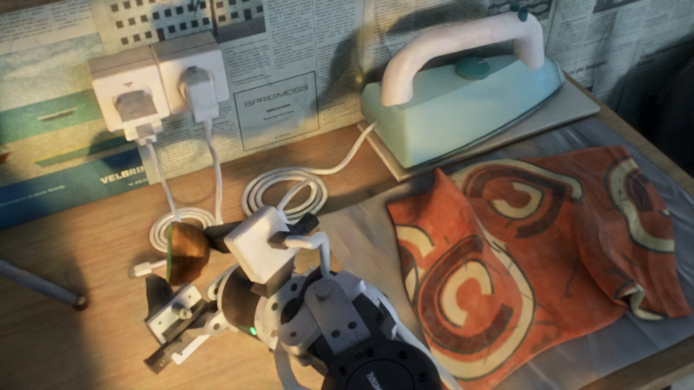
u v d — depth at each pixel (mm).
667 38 1035
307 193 786
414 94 778
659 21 997
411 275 680
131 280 701
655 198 744
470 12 834
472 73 792
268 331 458
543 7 882
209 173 815
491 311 640
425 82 794
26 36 628
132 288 694
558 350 619
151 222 759
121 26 660
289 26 739
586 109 868
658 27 1006
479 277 660
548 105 877
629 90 1082
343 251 712
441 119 773
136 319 666
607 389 601
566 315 642
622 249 694
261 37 733
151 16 667
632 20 971
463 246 689
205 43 685
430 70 810
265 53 749
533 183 769
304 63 781
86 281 702
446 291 665
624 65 1036
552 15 899
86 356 638
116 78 652
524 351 615
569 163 792
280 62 766
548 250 699
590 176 769
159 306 492
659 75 1089
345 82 827
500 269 674
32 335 656
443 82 793
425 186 777
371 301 426
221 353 637
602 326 632
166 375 621
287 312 478
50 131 705
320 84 812
